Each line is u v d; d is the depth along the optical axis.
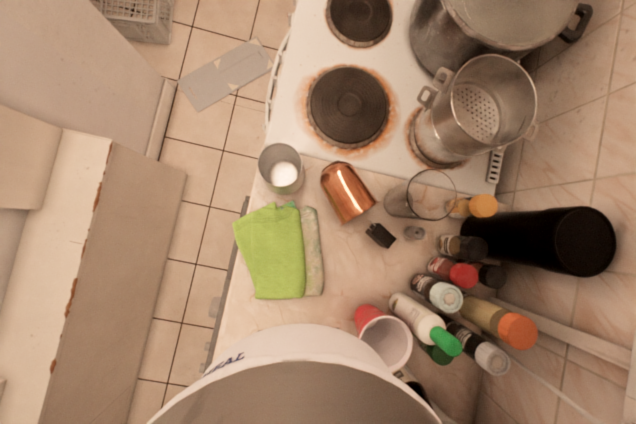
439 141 0.478
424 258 0.535
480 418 0.515
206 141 1.397
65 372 0.846
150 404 1.327
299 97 0.547
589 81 0.444
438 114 0.450
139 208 1.039
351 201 0.437
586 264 0.344
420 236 0.500
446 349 0.335
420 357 0.527
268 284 0.484
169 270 1.357
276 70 0.711
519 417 0.438
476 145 0.428
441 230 0.541
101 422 1.100
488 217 0.483
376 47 0.567
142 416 1.322
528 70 0.591
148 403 1.326
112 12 1.373
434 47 0.499
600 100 0.420
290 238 0.480
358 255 0.522
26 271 0.789
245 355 0.075
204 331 1.363
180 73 1.396
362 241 0.524
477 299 0.444
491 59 0.428
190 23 1.409
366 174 0.529
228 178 1.401
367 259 0.524
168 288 1.354
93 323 0.924
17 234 0.779
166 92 1.316
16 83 0.695
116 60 0.993
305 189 0.517
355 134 0.545
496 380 0.498
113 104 1.024
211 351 0.566
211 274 1.376
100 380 1.032
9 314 0.781
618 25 0.418
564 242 0.342
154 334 1.340
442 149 0.491
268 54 1.444
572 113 0.462
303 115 0.546
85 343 0.907
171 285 1.356
